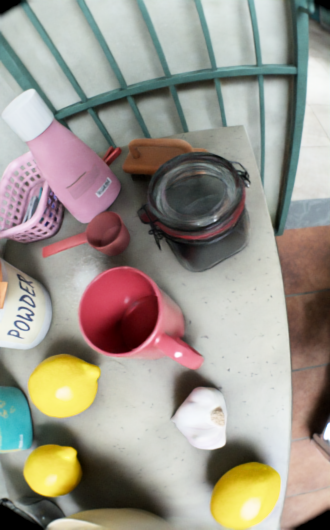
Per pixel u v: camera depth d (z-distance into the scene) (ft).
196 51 1.357
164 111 1.876
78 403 0.828
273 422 0.788
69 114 1.670
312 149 3.984
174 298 1.062
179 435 0.854
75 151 0.981
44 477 0.660
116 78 1.552
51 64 1.339
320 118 4.198
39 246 1.351
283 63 1.364
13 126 0.743
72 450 0.798
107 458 0.867
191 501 0.718
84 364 0.911
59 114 1.654
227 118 1.933
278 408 0.805
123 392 0.969
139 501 0.756
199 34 1.224
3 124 1.429
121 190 1.335
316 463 2.287
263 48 1.274
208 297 1.030
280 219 3.153
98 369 0.907
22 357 1.136
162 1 0.980
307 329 3.060
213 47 1.318
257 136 2.100
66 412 0.821
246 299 0.989
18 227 1.101
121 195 1.322
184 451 0.823
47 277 1.261
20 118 0.717
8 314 0.885
